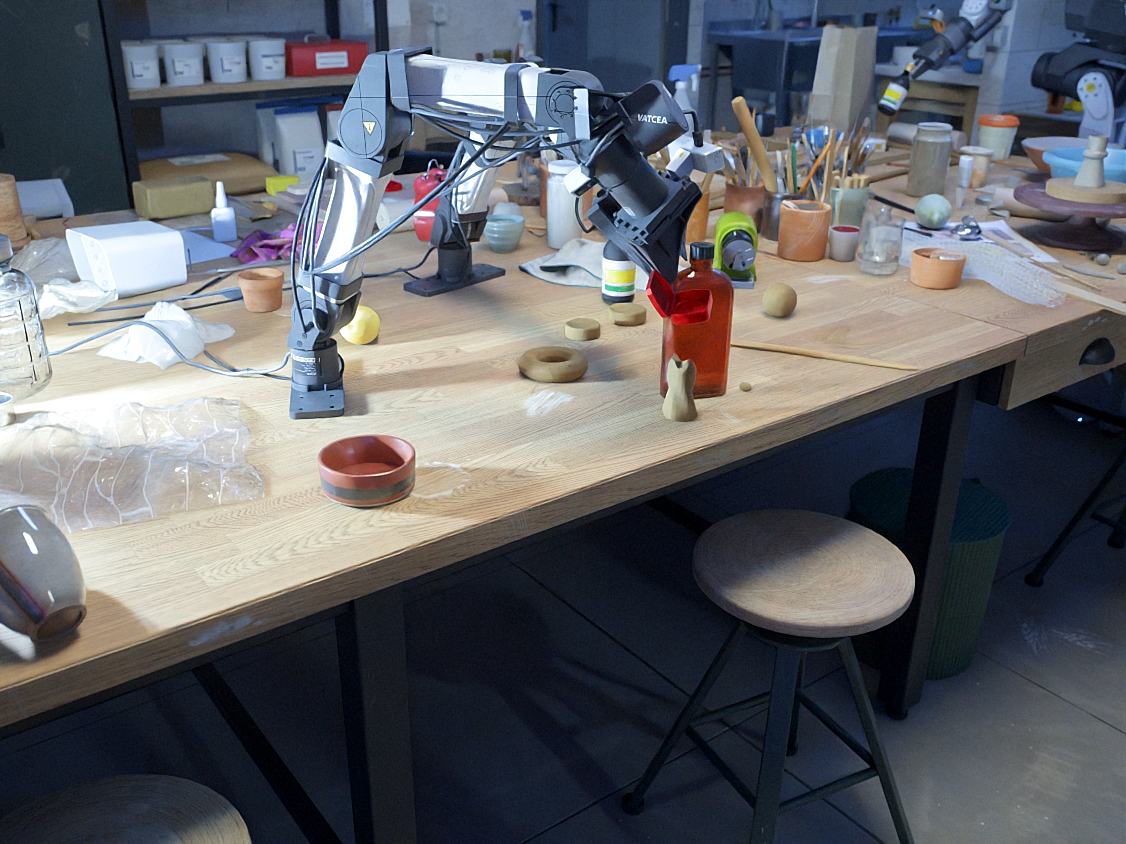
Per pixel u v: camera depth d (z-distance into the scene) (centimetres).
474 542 114.9
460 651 225.6
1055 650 227.9
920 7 730.7
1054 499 290.4
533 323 174.7
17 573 90.8
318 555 108.1
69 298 170.4
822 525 165.2
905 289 194.0
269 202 244.5
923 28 659.1
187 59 355.7
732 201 226.6
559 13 582.3
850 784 162.7
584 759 196.1
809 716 207.6
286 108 389.9
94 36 328.5
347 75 390.4
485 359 159.4
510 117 121.6
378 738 124.3
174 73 357.0
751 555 157.0
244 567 105.9
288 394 146.4
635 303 185.0
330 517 115.2
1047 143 285.1
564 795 187.7
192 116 402.5
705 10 618.1
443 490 121.2
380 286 192.6
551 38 592.0
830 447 319.2
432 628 233.0
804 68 602.2
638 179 123.8
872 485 224.1
